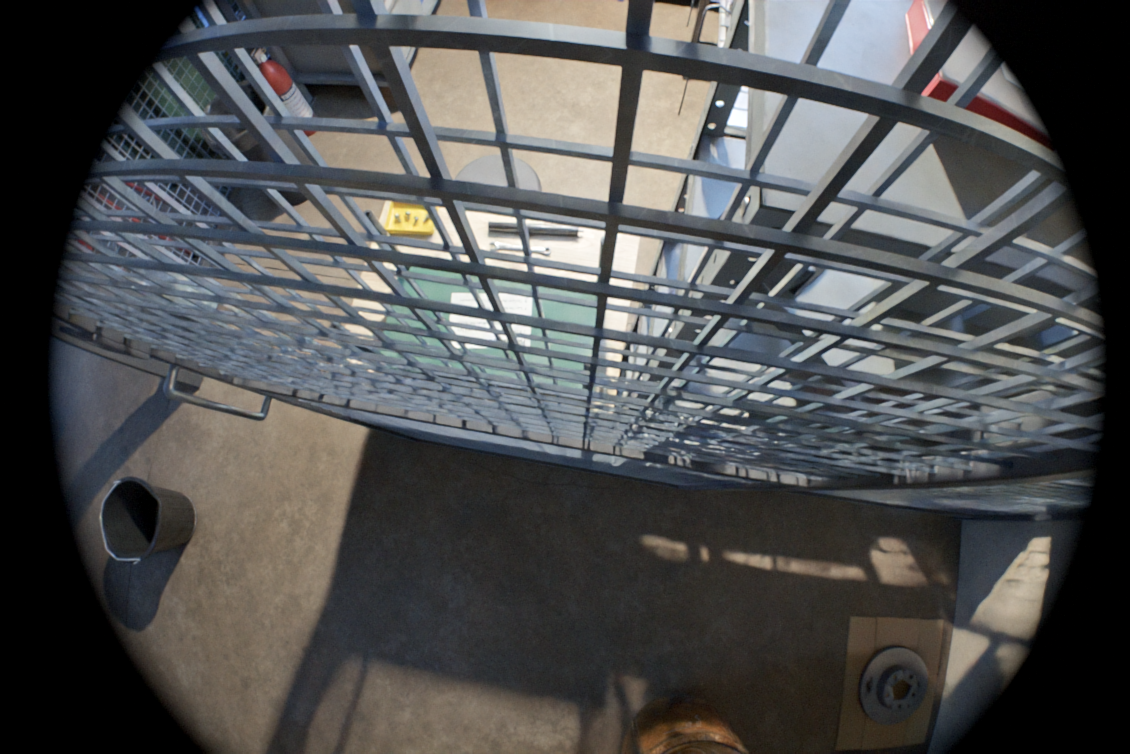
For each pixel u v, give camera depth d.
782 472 0.692
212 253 0.212
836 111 0.290
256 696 1.577
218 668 1.598
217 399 1.862
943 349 0.165
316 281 0.229
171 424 1.835
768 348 0.511
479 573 1.703
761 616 1.661
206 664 1.599
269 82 1.825
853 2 0.320
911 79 0.069
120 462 1.792
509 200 0.123
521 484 1.781
